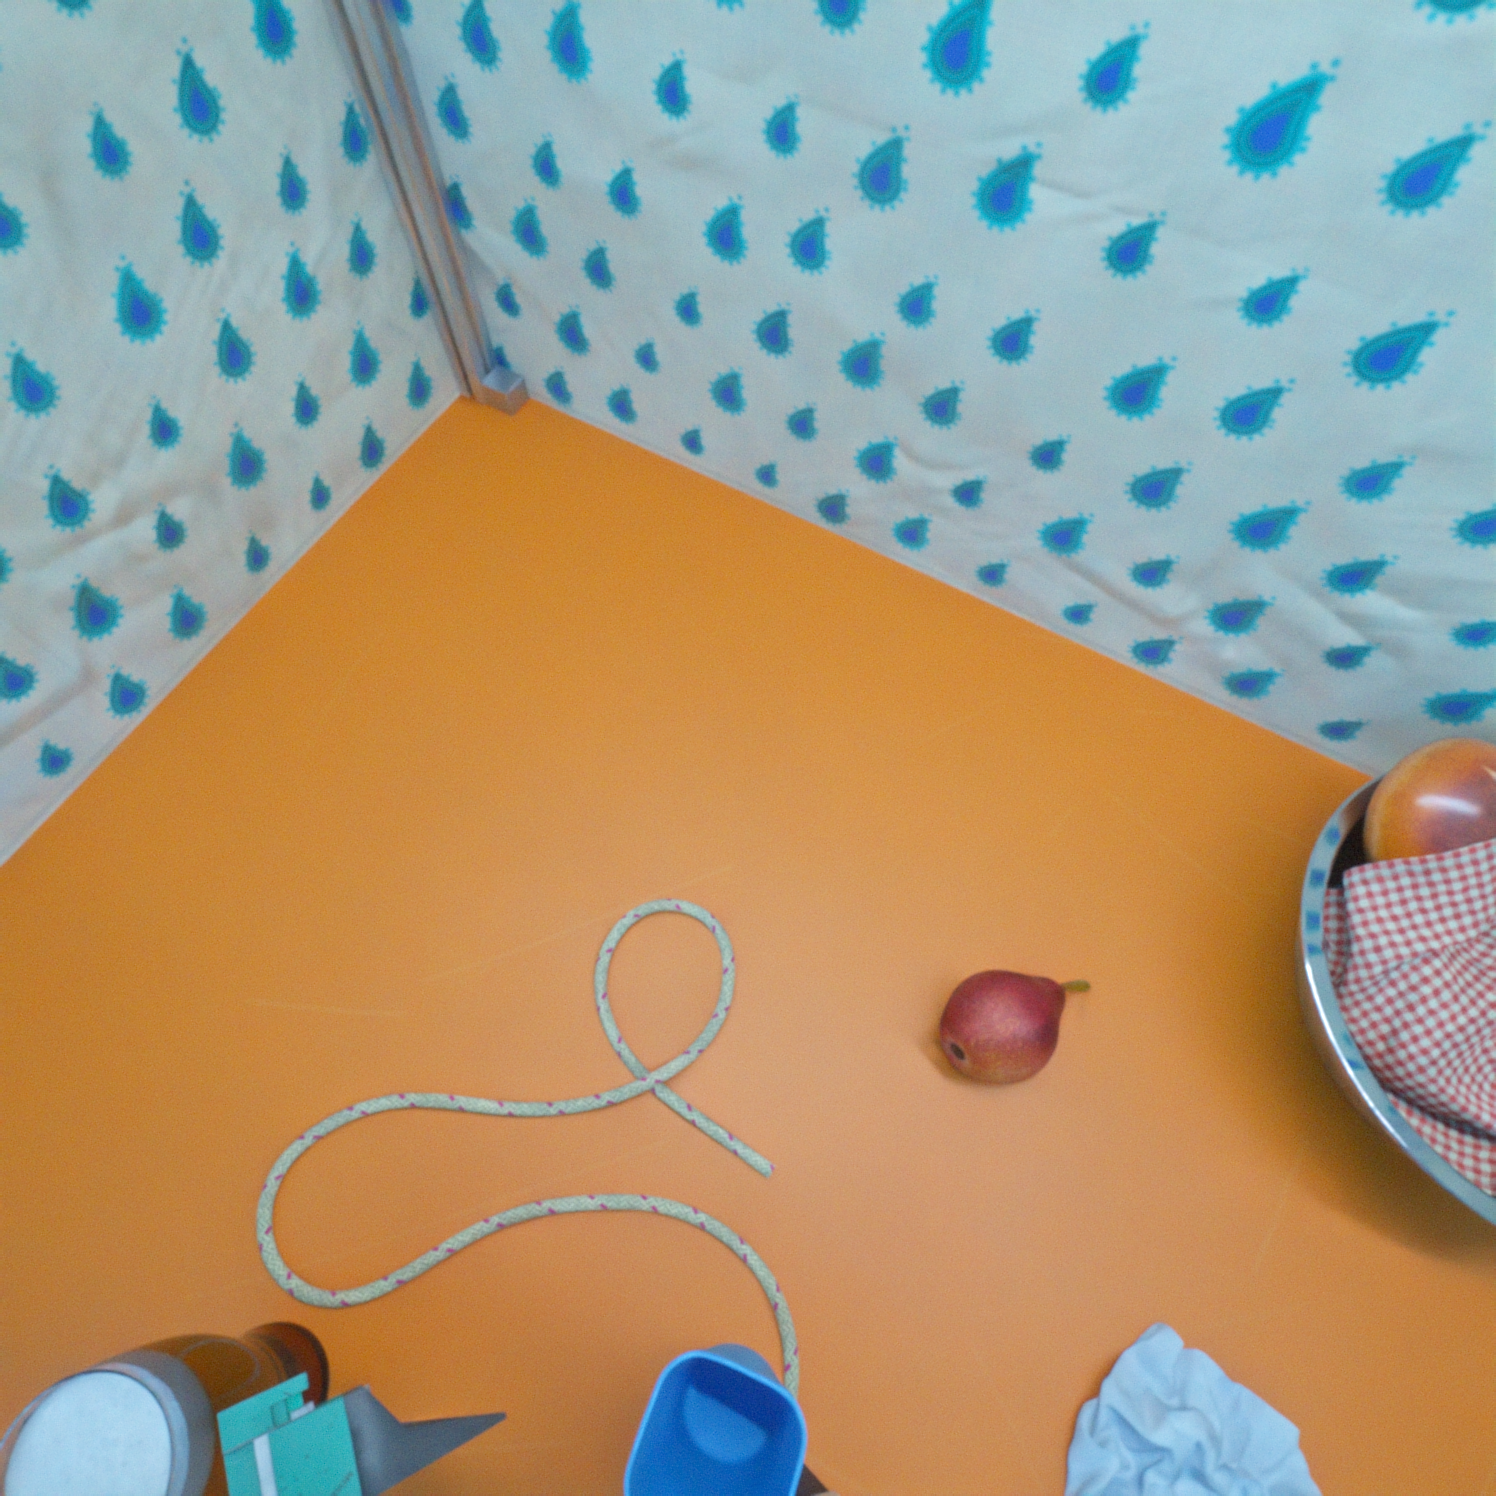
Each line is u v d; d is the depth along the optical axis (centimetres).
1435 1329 50.0
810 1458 47.0
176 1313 49.4
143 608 61.5
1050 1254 51.4
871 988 58.0
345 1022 56.5
